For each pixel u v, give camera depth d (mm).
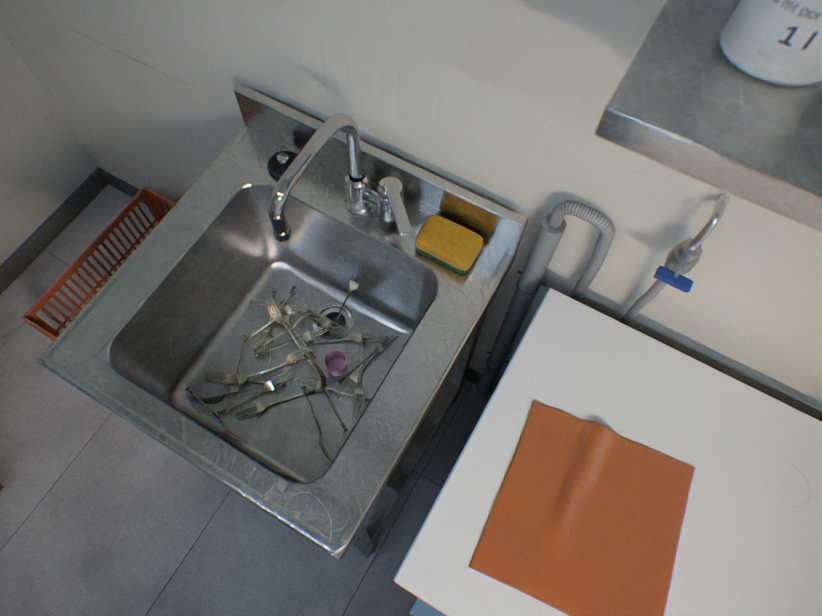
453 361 1016
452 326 1042
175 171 1800
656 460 961
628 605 872
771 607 874
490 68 846
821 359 974
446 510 930
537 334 1057
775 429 986
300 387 1287
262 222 1277
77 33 1413
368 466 939
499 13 765
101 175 2177
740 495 941
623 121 489
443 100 949
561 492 937
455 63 873
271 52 1080
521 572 889
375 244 1131
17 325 1980
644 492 940
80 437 1822
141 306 1060
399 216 1001
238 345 1327
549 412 994
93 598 1633
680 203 863
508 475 949
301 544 1694
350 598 1635
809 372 1016
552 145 904
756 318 976
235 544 1693
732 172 473
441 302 1062
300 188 1167
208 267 1192
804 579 890
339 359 1312
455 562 898
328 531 898
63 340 1028
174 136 1598
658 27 527
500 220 1031
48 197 2029
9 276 2024
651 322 1140
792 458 965
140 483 1764
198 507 1736
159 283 1079
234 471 935
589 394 1010
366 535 1274
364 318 1357
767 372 1077
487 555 899
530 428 982
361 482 929
